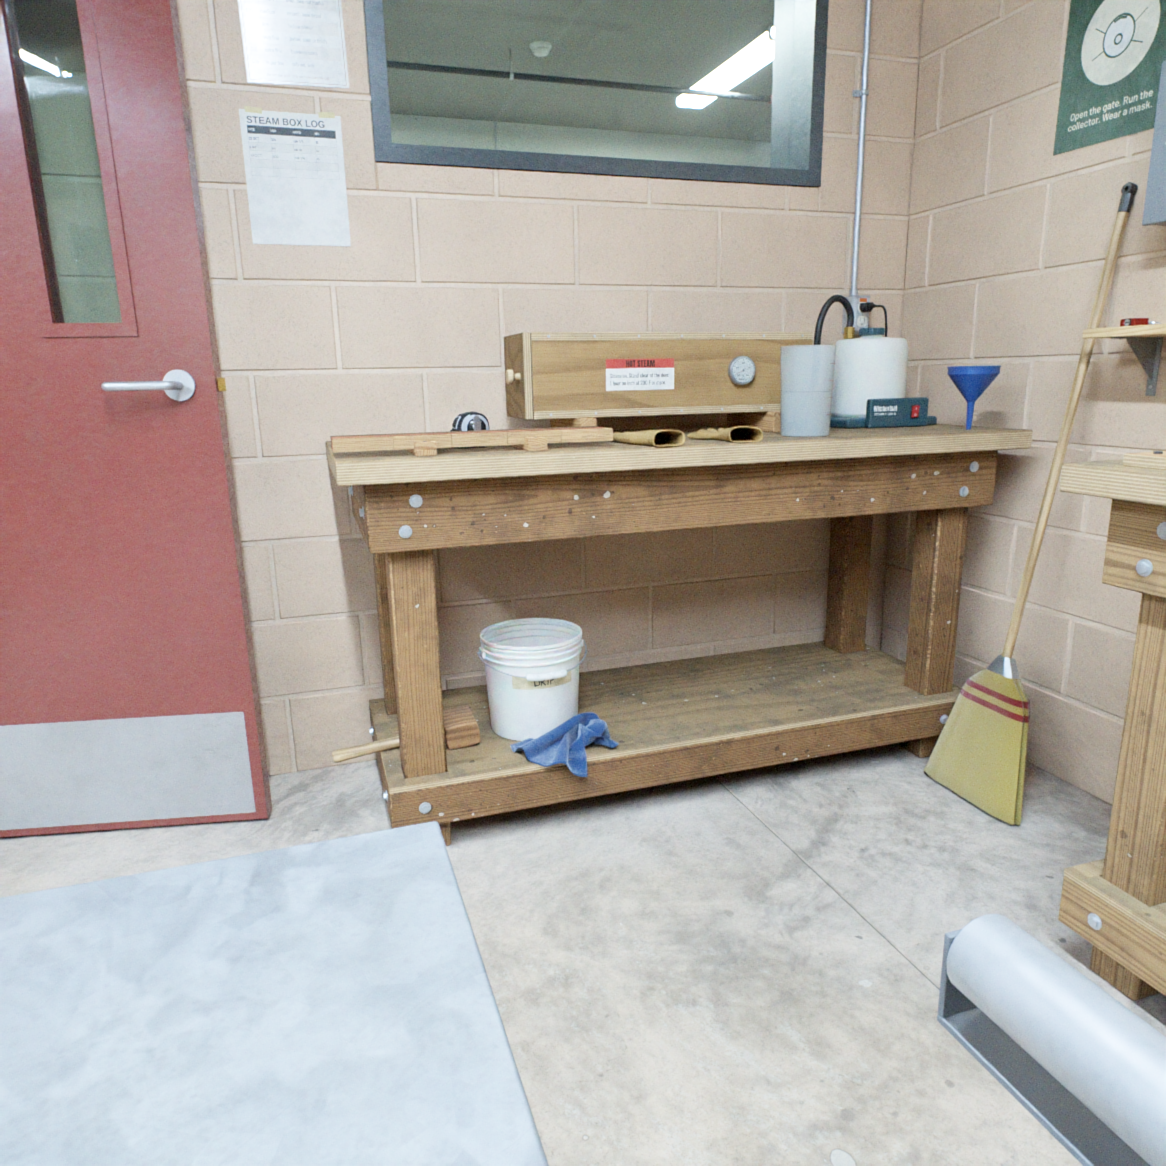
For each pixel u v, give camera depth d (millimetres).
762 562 2572
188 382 1749
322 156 1959
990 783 1968
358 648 2239
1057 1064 415
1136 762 1338
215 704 1922
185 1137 236
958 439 1972
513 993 1432
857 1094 1220
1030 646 2193
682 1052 1301
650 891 1709
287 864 369
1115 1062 392
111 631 1858
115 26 1597
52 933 326
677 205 2253
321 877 359
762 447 1815
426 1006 284
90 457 1769
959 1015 507
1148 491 1183
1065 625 2084
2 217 1649
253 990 293
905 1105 1200
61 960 310
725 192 2282
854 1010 1380
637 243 2237
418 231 2063
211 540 1837
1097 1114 399
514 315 2177
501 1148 231
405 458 1593
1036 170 2041
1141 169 1794
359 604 2214
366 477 1569
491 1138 234
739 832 1922
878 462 1975
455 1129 237
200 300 1723
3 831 1935
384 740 1950
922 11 2346
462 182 2068
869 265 2466
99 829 1960
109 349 1725
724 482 1860
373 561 2139
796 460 1848
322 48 1912
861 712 2123
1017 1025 438
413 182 2034
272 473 2077
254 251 1959
